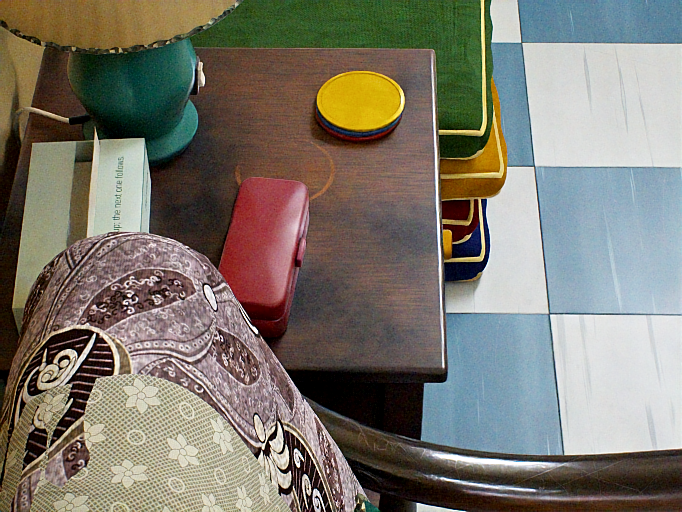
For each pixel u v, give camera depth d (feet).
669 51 8.281
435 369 4.513
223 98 5.338
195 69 4.978
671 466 4.340
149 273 3.277
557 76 8.146
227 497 3.028
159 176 5.074
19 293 4.454
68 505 2.850
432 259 4.810
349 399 4.788
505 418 6.607
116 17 4.349
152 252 3.322
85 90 4.882
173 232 4.898
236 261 4.597
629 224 7.396
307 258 4.816
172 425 3.017
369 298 4.700
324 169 5.091
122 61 4.776
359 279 4.754
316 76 5.415
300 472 3.540
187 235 4.888
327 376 4.532
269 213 4.734
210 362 3.222
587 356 6.838
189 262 3.354
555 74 8.157
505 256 7.257
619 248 7.288
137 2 4.336
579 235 7.348
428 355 4.545
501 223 7.406
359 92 5.284
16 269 4.793
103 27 4.357
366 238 4.874
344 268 4.786
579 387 6.720
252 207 4.752
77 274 3.287
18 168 5.107
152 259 3.310
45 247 4.579
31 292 3.415
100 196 4.724
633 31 8.399
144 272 3.274
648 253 7.264
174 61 4.864
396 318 4.645
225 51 5.512
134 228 4.629
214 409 3.105
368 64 5.458
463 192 6.649
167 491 2.898
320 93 5.277
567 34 8.385
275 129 5.227
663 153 7.734
